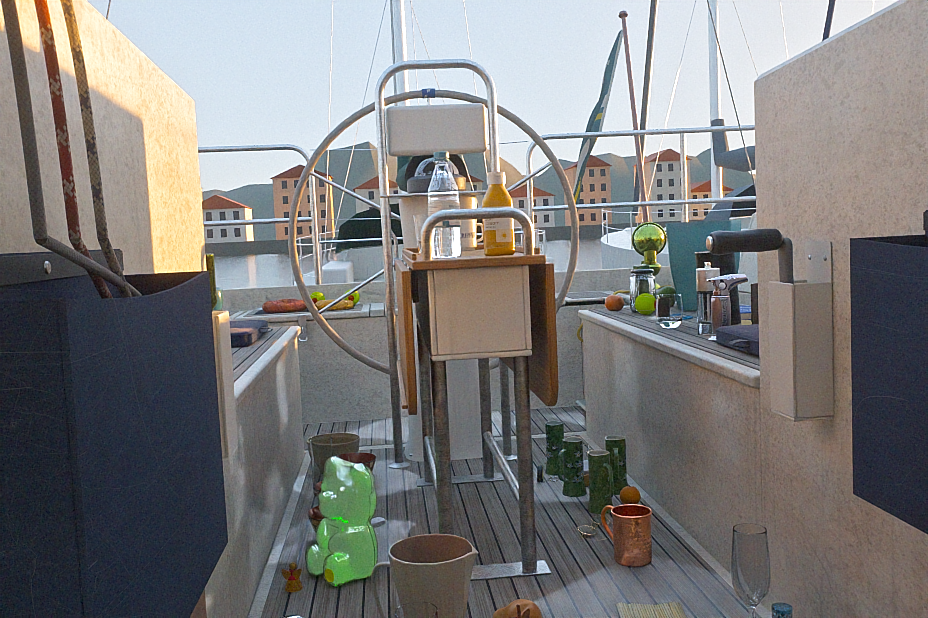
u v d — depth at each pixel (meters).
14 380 0.552
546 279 1.733
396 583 1.415
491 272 1.722
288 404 2.575
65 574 0.564
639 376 2.360
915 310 0.935
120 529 0.616
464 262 1.685
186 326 0.859
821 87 1.317
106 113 0.984
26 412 0.554
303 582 1.827
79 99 0.812
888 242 1.073
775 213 1.494
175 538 0.732
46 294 0.770
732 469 1.747
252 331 2.445
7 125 0.717
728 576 1.761
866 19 1.200
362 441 3.071
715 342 2.024
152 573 0.674
